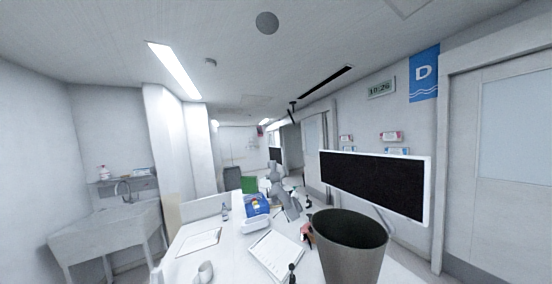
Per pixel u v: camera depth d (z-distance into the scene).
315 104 2.889
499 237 0.956
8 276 0.767
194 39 0.920
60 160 1.152
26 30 0.682
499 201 0.944
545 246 0.794
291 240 0.716
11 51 0.797
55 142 1.129
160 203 1.586
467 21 0.928
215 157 3.775
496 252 0.974
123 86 1.468
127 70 1.185
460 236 1.143
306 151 3.253
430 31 1.016
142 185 1.590
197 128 2.264
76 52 0.899
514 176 0.884
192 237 1.094
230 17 0.782
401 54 1.316
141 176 1.511
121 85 1.441
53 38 0.762
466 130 1.053
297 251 0.624
